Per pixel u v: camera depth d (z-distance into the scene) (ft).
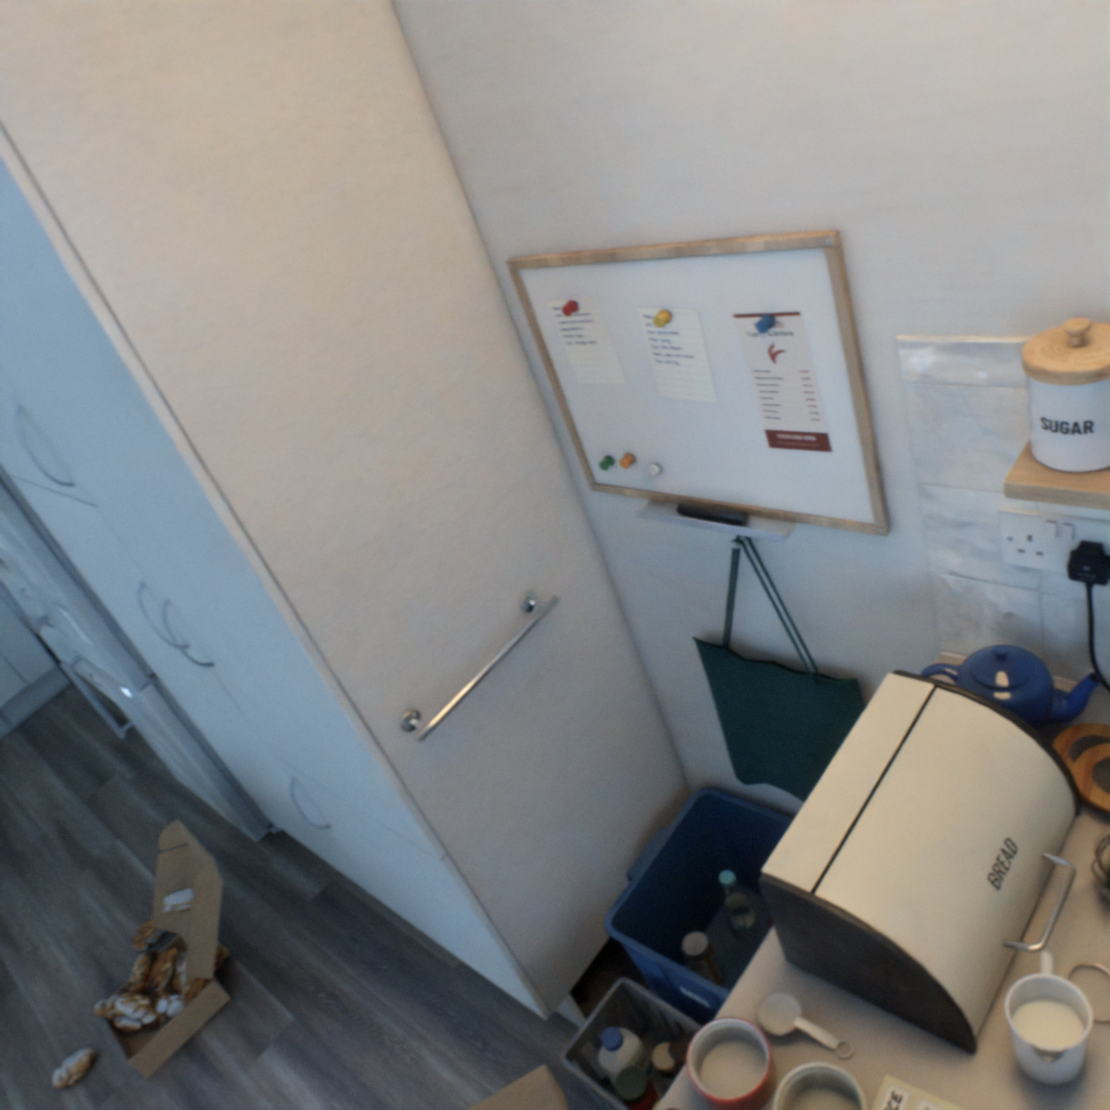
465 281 4.705
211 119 3.630
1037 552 3.674
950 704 3.458
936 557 4.065
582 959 6.377
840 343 3.696
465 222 4.643
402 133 4.289
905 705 3.508
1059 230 2.914
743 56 3.243
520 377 5.088
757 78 3.262
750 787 6.446
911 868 3.023
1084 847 3.359
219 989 7.767
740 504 4.666
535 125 4.054
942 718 3.419
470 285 4.732
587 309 4.513
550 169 4.159
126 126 3.400
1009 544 3.730
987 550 3.858
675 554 5.345
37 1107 7.546
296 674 4.734
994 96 2.793
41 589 7.997
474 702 5.225
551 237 4.421
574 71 3.744
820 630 4.925
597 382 4.800
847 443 3.987
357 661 4.592
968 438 3.589
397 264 4.391
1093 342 2.803
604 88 3.704
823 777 3.372
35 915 9.599
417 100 4.317
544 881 5.934
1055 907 3.048
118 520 5.253
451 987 7.238
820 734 5.236
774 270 3.685
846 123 3.156
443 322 4.646
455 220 4.596
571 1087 6.259
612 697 6.143
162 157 3.518
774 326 3.853
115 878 9.662
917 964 2.830
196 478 3.845
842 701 4.953
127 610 6.874
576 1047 5.867
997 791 3.223
